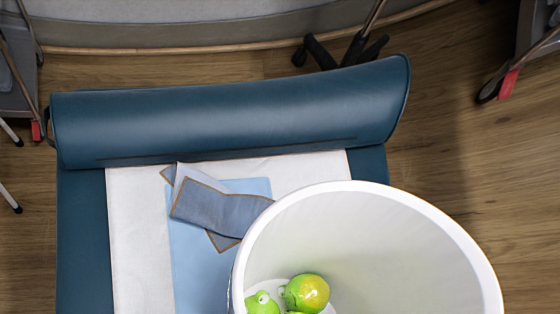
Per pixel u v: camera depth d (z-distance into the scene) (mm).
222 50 1695
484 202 1542
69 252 693
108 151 695
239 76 1680
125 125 677
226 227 692
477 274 413
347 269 579
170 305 668
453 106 1643
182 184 704
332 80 697
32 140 1577
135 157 707
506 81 1565
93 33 1620
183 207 681
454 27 1717
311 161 748
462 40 1704
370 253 523
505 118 1623
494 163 1581
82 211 714
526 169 1571
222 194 716
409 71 697
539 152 1586
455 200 1545
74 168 720
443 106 1644
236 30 1644
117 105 676
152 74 1672
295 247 565
